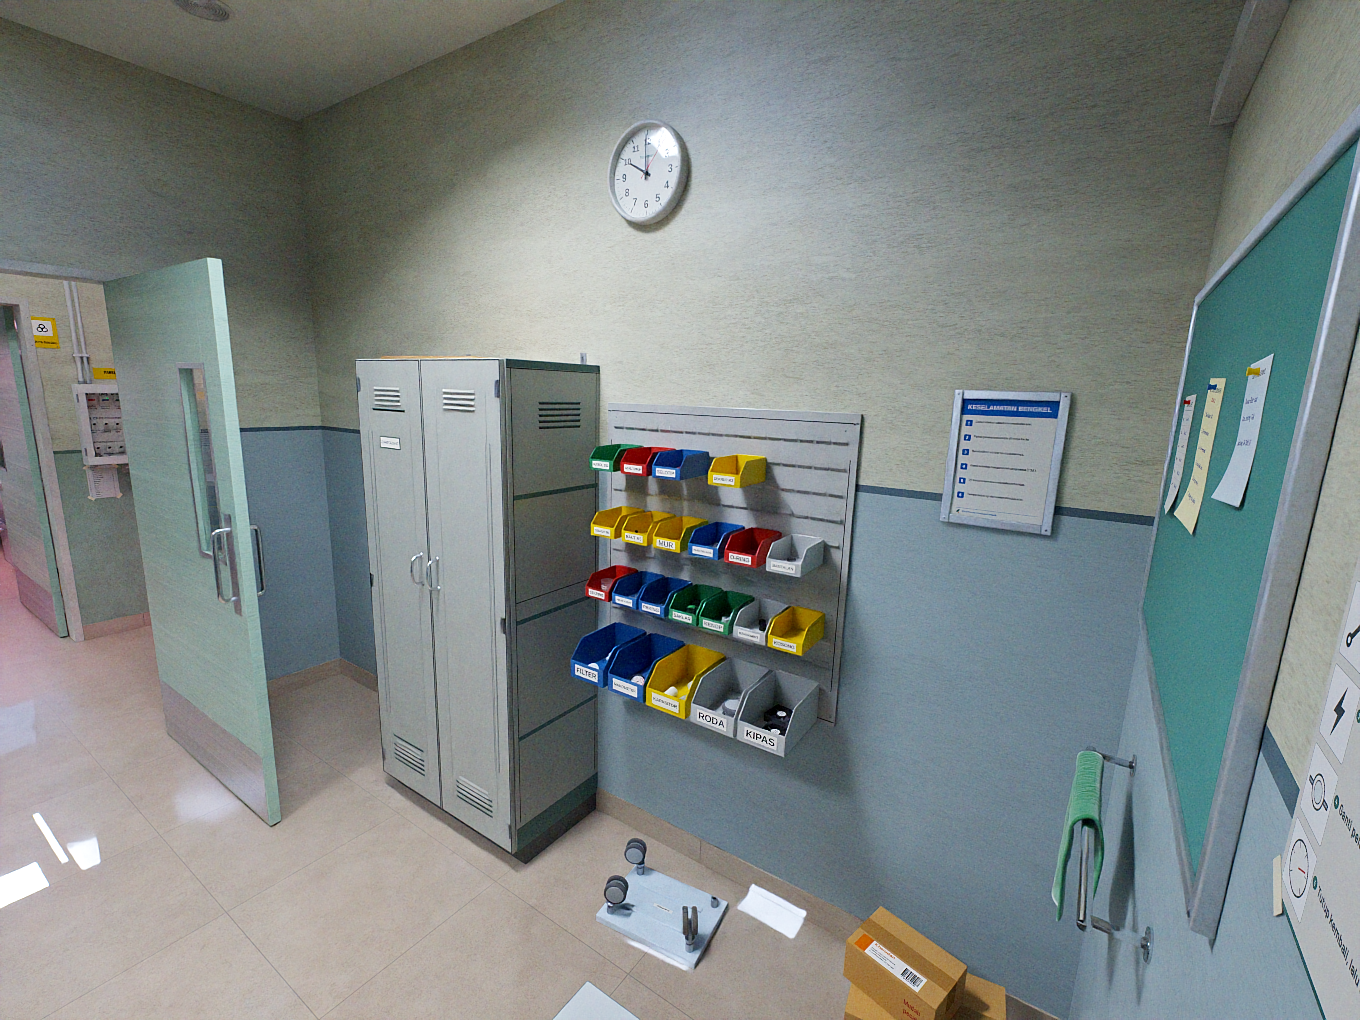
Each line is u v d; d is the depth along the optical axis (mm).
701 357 1974
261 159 3003
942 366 1577
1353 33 544
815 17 1630
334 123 2923
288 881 2139
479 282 2512
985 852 1690
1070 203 1380
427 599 2254
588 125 2094
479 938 1941
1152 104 1279
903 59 1527
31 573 4262
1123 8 1283
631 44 1955
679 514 2096
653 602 2094
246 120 2932
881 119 1575
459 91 2420
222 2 2139
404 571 2314
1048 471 1473
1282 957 385
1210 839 513
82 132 2486
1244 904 466
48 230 2444
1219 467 750
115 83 2546
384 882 2147
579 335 2250
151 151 2666
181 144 2746
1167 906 714
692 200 1912
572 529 2212
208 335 2067
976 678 1638
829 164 1664
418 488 2186
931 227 1545
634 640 2183
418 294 2748
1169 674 865
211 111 2818
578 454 2186
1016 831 1637
